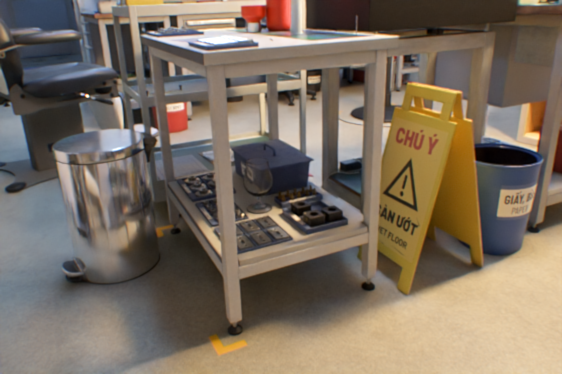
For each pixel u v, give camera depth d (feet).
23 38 7.333
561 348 4.073
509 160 5.795
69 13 30.057
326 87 5.886
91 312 4.782
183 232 6.373
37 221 6.869
